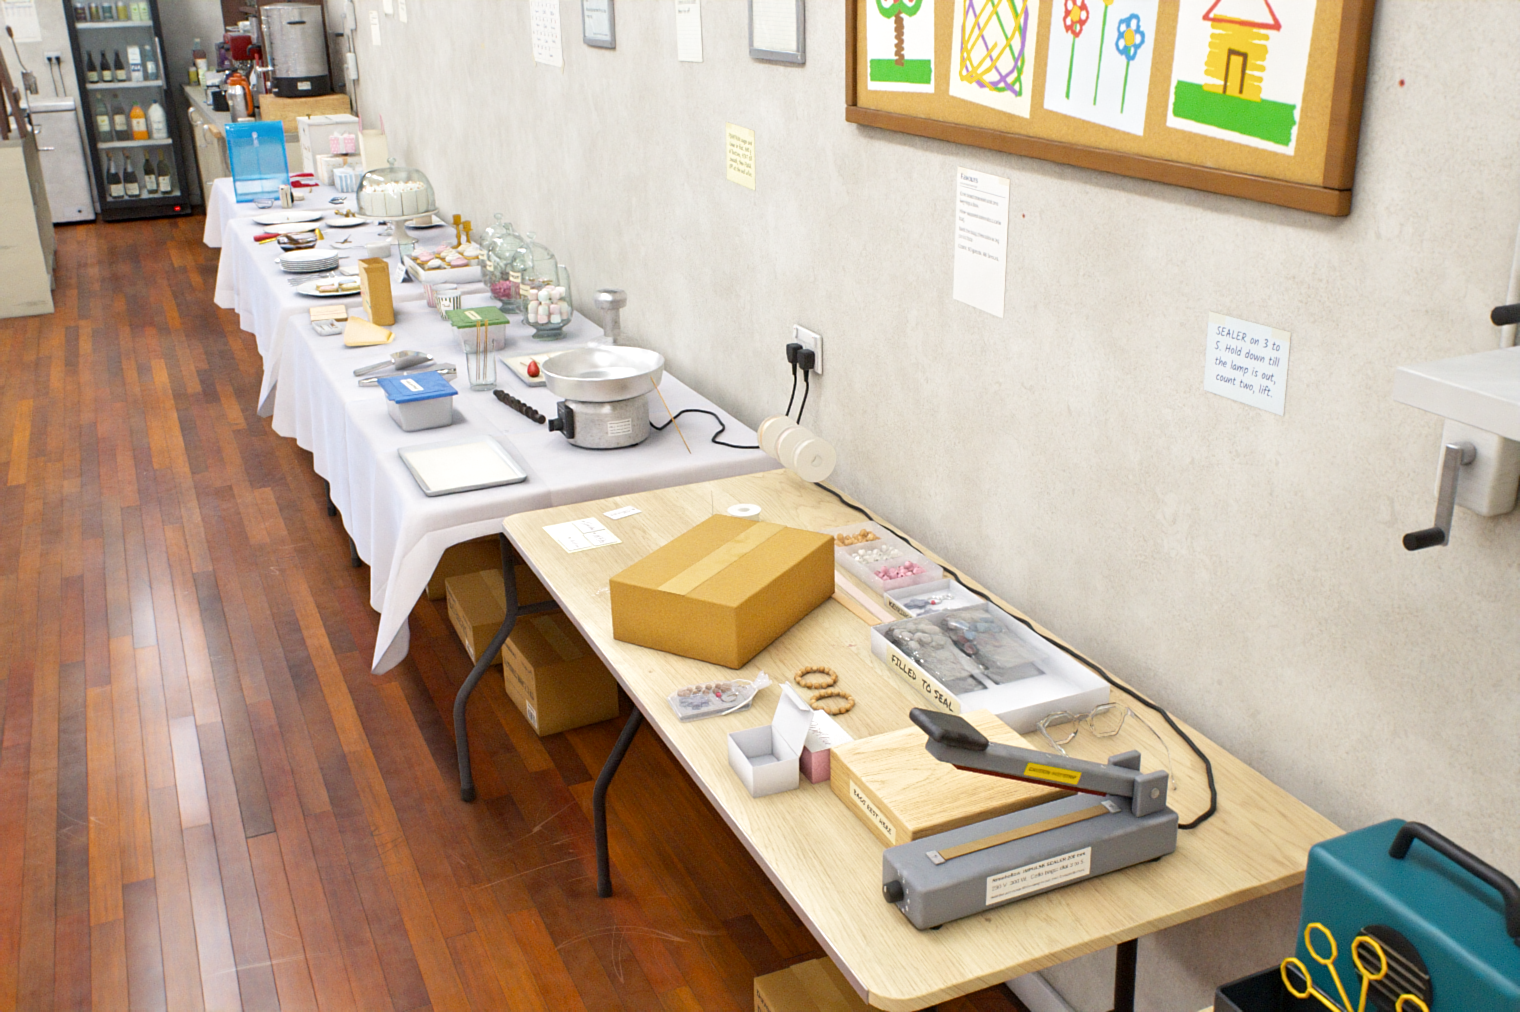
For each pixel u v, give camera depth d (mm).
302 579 4311
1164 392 1907
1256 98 1652
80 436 5689
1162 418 1920
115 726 3501
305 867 2935
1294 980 1290
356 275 4719
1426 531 1444
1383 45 1494
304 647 3881
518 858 2946
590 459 2967
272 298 4624
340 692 3636
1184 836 1668
